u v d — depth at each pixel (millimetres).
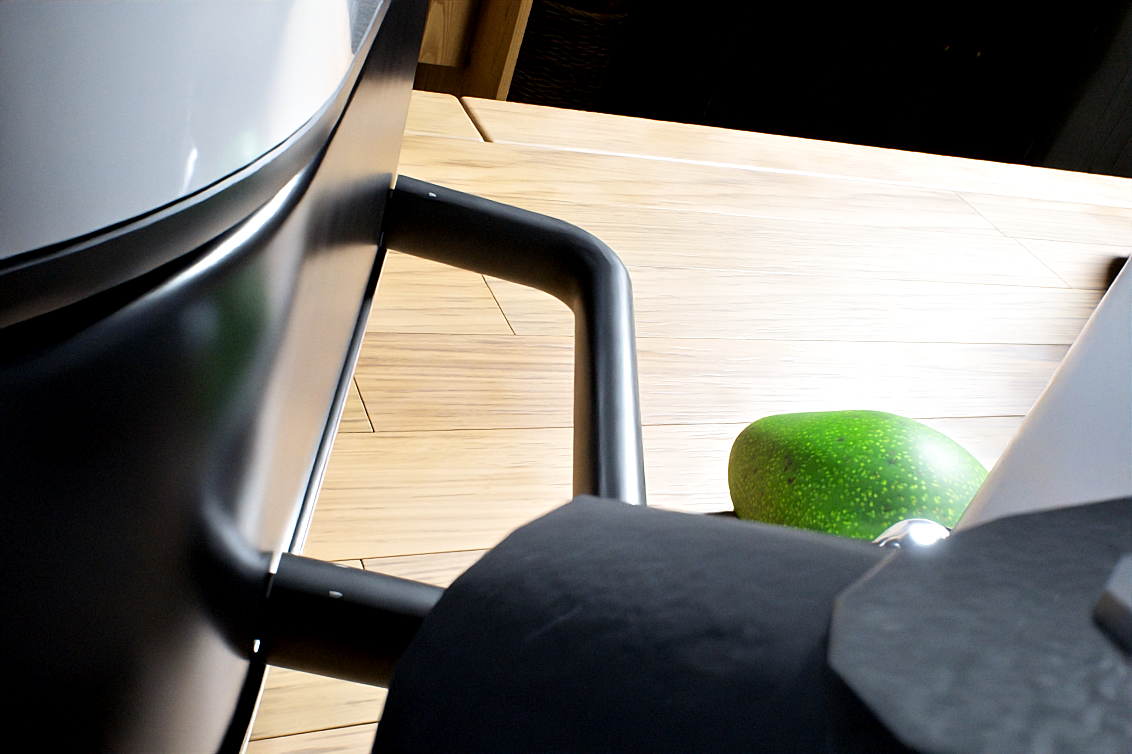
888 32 2720
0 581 78
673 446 327
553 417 321
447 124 455
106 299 77
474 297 358
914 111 2906
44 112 60
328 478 274
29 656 85
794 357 389
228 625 120
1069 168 3251
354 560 256
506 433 309
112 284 72
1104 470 126
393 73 169
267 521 126
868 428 257
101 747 100
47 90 60
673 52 2705
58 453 76
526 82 2570
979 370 424
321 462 186
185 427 89
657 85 2769
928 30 2767
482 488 288
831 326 416
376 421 296
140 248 72
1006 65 2932
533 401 324
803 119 2785
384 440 291
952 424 386
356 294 198
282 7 75
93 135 64
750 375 371
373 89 140
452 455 295
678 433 333
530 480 296
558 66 2548
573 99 2610
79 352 74
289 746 214
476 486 288
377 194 195
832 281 446
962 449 257
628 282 230
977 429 388
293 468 145
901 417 264
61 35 59
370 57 128
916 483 241
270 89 78
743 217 469
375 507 271
